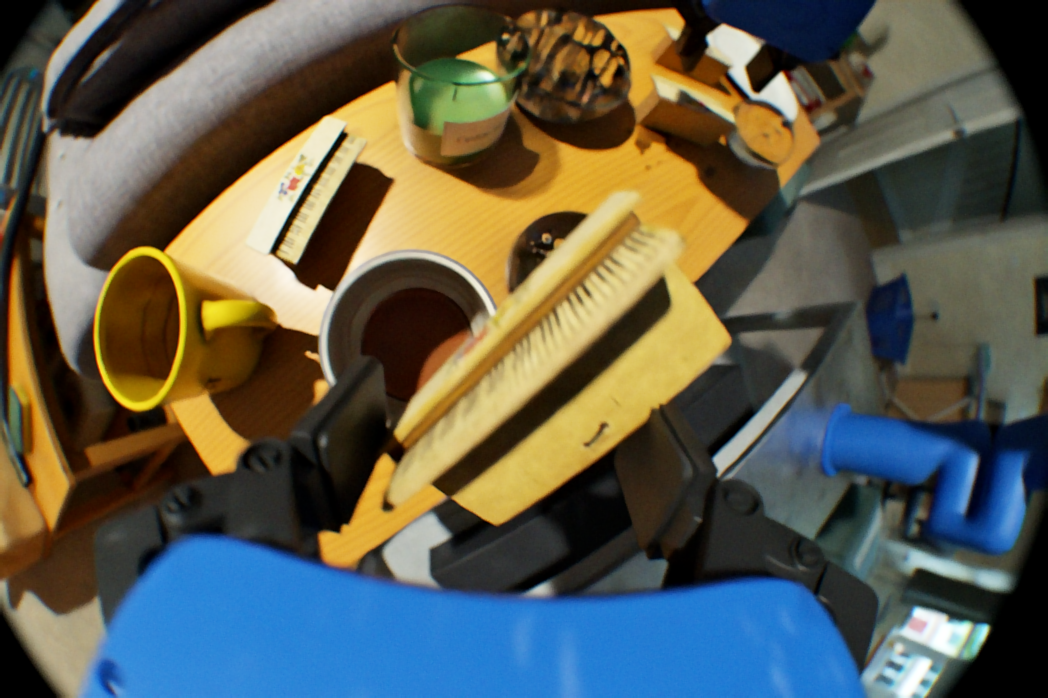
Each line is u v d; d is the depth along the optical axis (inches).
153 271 5.10
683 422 3.01
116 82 3.82
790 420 14.14
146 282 5.16
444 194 9.27
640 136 10.73
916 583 31.31
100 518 14.09
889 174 58.67
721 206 11.39
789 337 44.81
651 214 10.62
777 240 45.07
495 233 9.53
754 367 42.59
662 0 12.43
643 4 12.45
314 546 2.38
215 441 7.68
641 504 3.16
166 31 3.93
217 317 4.99
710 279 41.10
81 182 4.35
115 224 5.64
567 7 10.73
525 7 9.66
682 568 2.40
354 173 8.76
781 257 45.09
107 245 5.74
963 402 26.96
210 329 5.04
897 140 23.51
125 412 19.55
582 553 23.07
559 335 2.53
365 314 7.91
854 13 2.14
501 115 7.46
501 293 9.51
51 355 13.17
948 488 5.50
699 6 5.28
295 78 7.26
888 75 23.81
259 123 7.79
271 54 6.22
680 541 2.40
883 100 29.32
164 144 5.67
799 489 14.47
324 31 6.62
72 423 13.88
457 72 7.94
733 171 11.71
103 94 3.65
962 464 5.03
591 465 25.70
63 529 7.91
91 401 15.39
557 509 22.75
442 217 9.24
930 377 47.01
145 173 5.67
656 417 3.18
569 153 10.10
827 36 3.35
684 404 26.38
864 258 54.72
